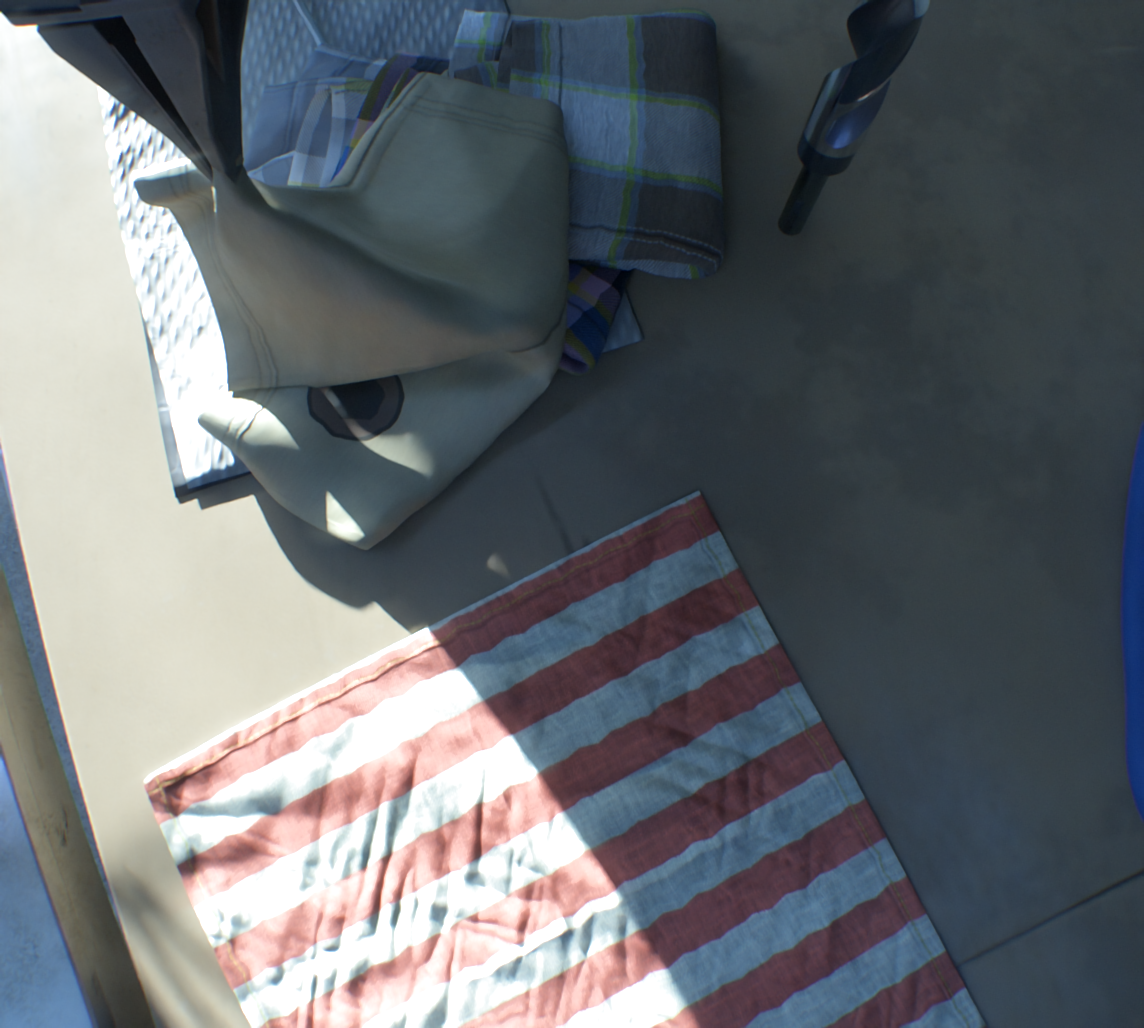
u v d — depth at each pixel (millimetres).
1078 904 355
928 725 372
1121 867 356
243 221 308
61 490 399
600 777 366
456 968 347
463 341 358
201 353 412
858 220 431
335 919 353
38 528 395
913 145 443
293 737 370
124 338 417
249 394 392
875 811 364
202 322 416
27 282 426
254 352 385
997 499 396
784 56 456
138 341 417
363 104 429
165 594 387
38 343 417
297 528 394
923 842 360
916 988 344
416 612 385
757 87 451
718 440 404
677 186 409
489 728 371
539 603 384
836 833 360
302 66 452
